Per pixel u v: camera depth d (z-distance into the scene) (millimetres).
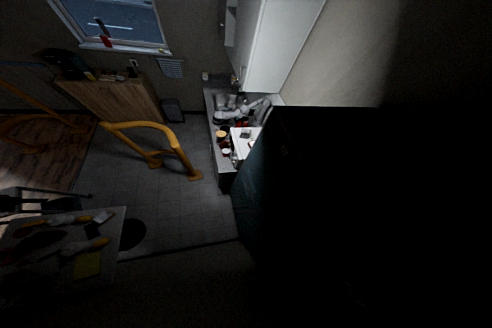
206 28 1540
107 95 1827
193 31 1550
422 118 404
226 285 703
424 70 388
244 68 939
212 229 1763
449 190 341
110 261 938
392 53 445
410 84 417
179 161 2206
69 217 997
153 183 1963
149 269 1092
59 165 1907
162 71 1853
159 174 2045
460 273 239
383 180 326
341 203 278
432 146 394
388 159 368
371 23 485
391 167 353
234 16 1013
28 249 911
